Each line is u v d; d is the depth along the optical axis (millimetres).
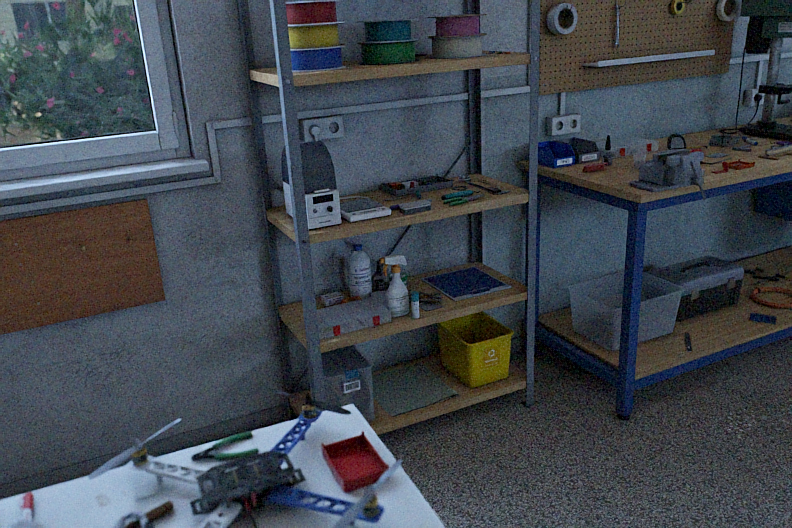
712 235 3634
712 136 3167
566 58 2883
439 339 2877
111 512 1186
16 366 2303
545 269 3196
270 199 2497
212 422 2677
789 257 3717
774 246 3890
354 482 1202
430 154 2757
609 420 2691
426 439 2635
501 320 3169
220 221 2463
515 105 2866
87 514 1184
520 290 2653
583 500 2270
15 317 2224
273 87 2409
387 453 1303
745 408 2720
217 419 2683
